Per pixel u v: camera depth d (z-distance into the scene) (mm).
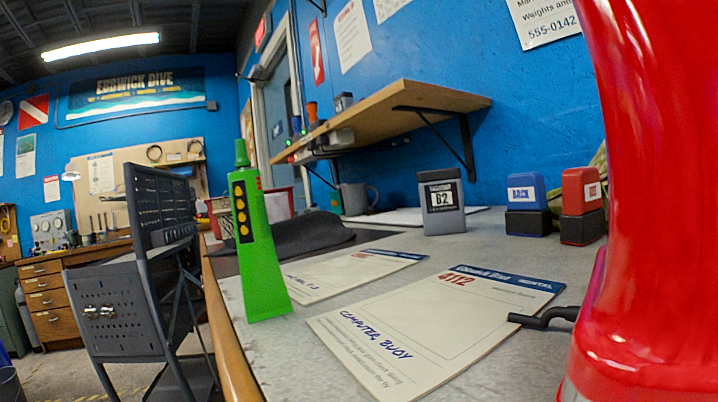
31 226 1564
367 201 851
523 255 227
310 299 207
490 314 137
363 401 93
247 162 172
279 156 992
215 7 2292
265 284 177
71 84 1841
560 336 101
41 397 794
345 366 116
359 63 953
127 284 751
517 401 73
